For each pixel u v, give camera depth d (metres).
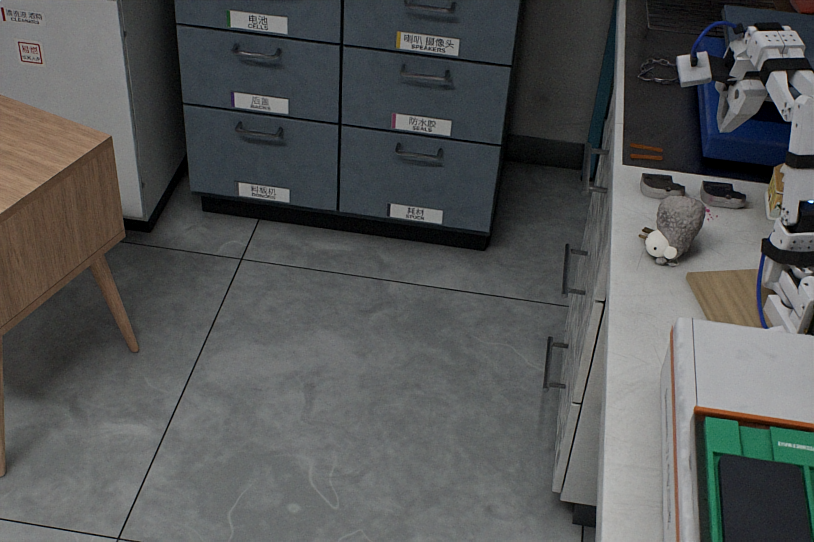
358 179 2.483
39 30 2.236
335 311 2.431
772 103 1.595
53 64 2.283
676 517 0.993
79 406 2.177
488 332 2.406
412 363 2.321
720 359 1.115
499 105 2.306
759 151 1.536
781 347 1.134
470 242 2.610
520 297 2.501
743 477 0.942
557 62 2.717
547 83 2.758
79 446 2.101
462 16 2.191
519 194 2.805
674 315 1.316
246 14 2.262
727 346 1.130
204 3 2.262
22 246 1.817
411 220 2.533
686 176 1.541
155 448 2.107
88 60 2.264
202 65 2.357
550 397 2.268
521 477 2.103
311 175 2.496
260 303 2.437
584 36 2.662
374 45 2.263
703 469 0.964
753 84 1.361
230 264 2.532
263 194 2.550
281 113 2.402
